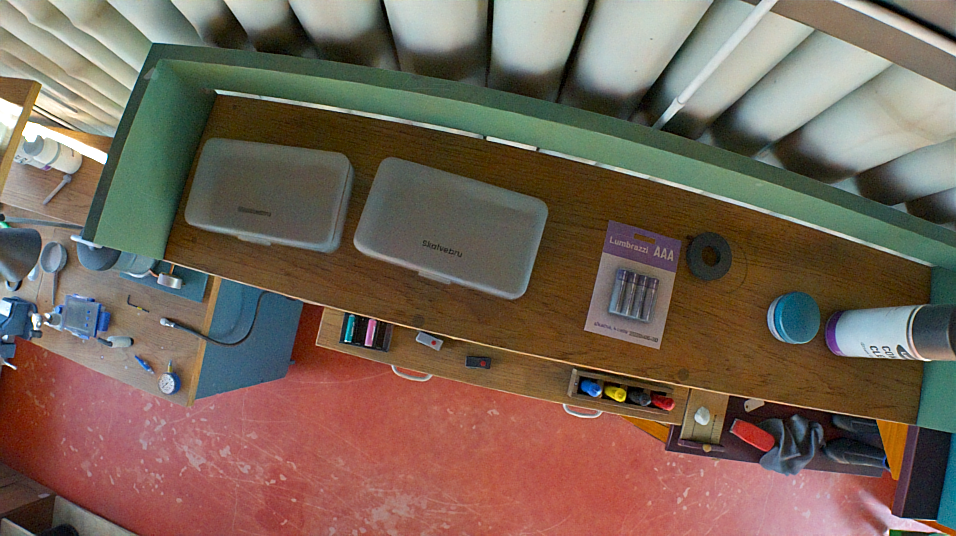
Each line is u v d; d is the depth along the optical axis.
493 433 2.030
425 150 0.480
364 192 0.474
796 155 0.393
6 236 0.860
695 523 1.953
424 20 0.336
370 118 0.486
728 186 0.394
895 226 0.356
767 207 0.412
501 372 1.141
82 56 0.524
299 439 2.025
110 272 1.251
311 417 2.041
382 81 0.374
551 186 0.474
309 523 1.967
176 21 0.409
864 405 0.437
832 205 0.361
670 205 0.471
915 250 0.391
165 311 1.234
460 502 1.984
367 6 0.354
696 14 0.263
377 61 0.432
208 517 1.964
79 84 0.621
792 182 0.361
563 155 0.522
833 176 0.388
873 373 0.442
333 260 0.464
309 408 2.046
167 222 0.461
